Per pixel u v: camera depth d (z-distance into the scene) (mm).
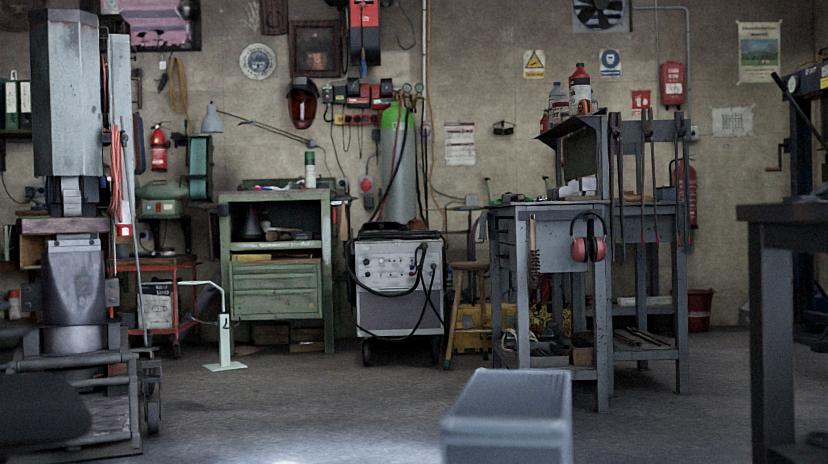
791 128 5136
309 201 5272
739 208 2098
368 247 4289
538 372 1879
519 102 5506
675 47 5534
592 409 3280
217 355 4871
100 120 2985
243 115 5447
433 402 3479
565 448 1406
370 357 4657
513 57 5499
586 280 5541
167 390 3879
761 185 5569
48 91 2868
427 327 4310
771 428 2032
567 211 3184
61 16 2875
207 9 5427
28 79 5396
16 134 5199
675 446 2732
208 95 5437
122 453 2789
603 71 5519
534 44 5502
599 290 3198
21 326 1468
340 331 5441
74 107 2892
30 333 2873
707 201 5559
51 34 2864
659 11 5527
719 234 5566
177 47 5624
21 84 5108
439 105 5488
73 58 2889
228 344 4469
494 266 4012
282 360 4634
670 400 3400
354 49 5107
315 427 3110
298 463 2653
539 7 5499
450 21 5481
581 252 3106
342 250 5483
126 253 4766
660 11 5527
